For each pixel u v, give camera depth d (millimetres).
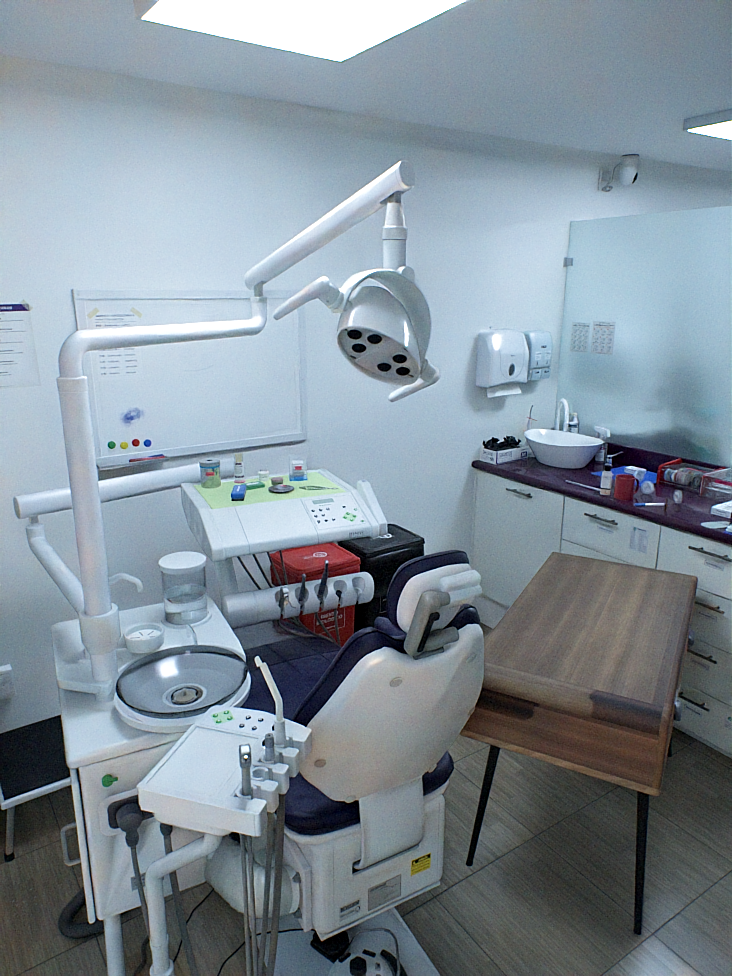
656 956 2006
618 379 3640
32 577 2621
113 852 1643
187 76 2359
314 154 2860
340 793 1635
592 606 2429
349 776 1592
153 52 2123
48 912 2142
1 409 2434
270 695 2087
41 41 2041
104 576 1662
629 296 3515
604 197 3856
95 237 2476
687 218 3213
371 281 3148
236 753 1356
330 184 2929
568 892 2210
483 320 3572
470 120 2961
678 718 2035
